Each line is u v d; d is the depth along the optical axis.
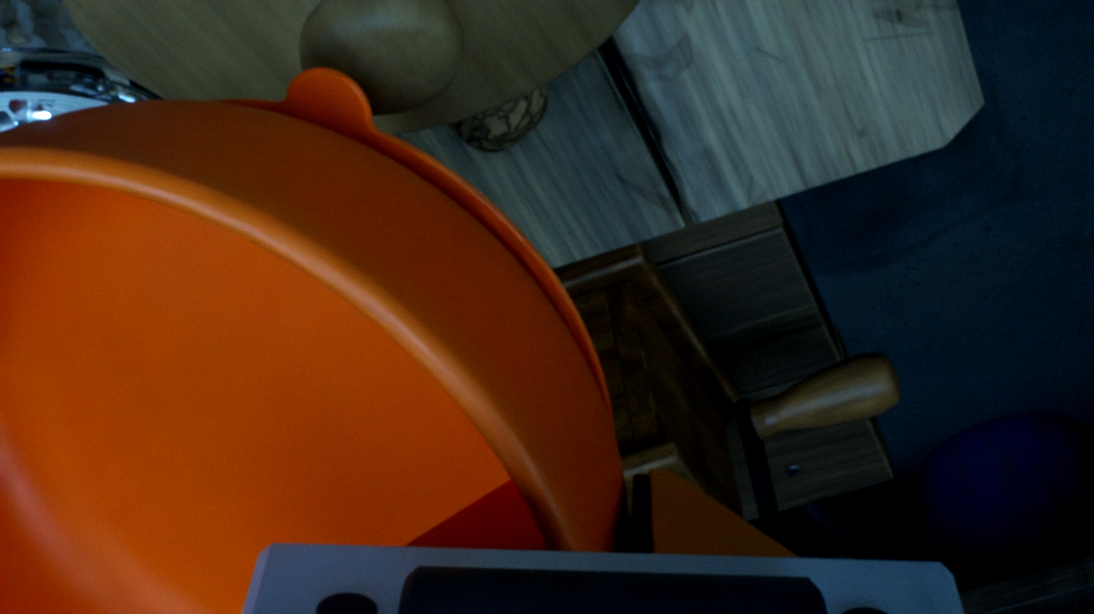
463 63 0.389
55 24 0.518
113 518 0.342
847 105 0.681
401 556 0.237
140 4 0.366
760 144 0.691
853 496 2.719
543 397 0.267
